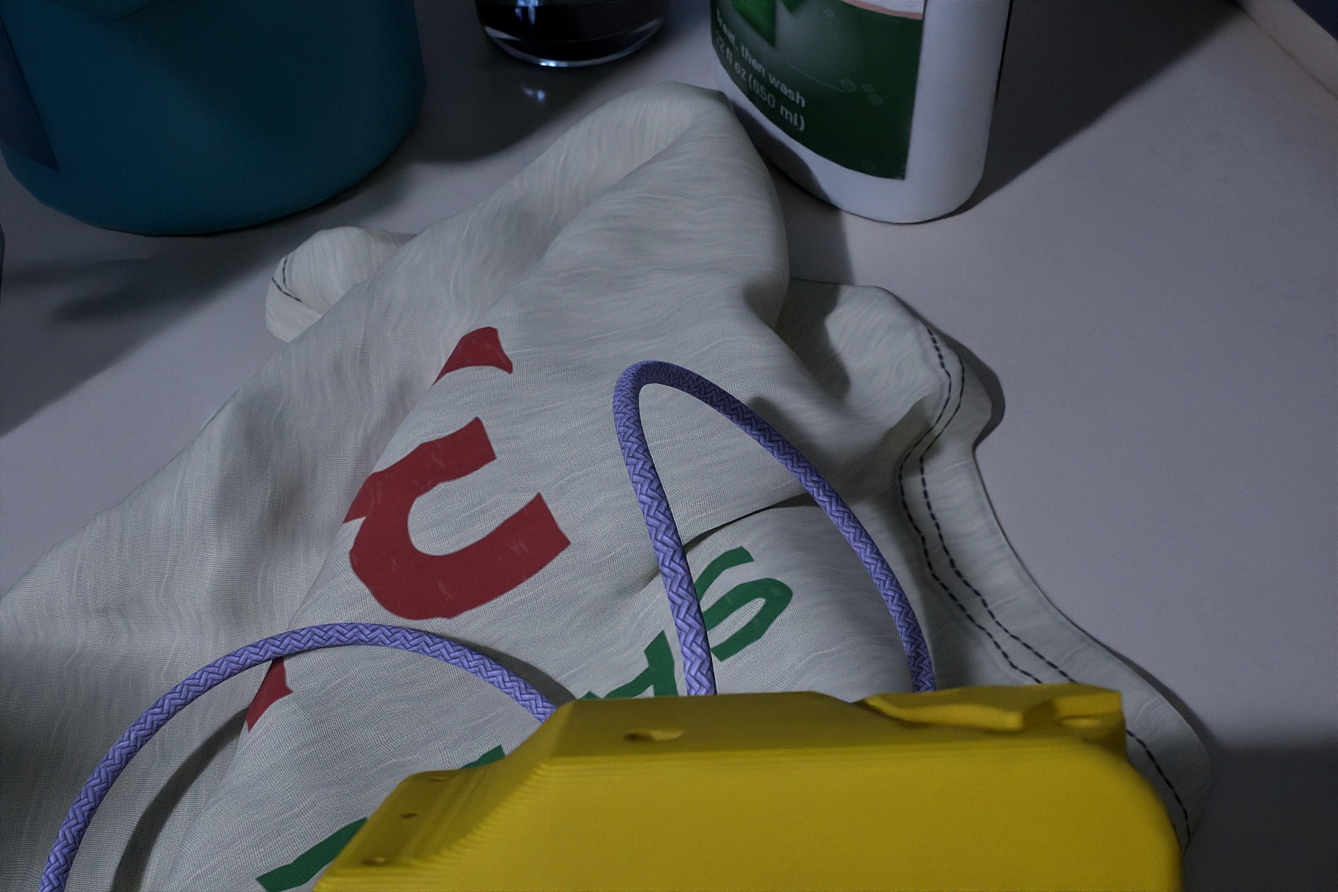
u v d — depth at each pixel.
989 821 0.107
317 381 0.311
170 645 0.288
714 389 0.271
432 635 0.270
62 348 0.360
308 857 0.249
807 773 0.107
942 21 0.341
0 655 0.284
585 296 0.318
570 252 0.322
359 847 0.115
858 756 0.108
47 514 0.322
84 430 0.340
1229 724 0.278
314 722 0.261
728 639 0.268
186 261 0.383
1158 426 0.333
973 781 0.107
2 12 0.343
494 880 0.108
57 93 0.356
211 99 0.357
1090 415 0.336
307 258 0.347
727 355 0.297
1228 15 0.457
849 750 0.108
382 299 0.323
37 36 0.345
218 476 0.292
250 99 0.362
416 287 0.326
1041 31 0.453
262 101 0.364
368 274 0.341
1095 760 0.107
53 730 0.271
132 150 0.365
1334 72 0.421
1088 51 0.444
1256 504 0.316
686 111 0.360
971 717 0.122
